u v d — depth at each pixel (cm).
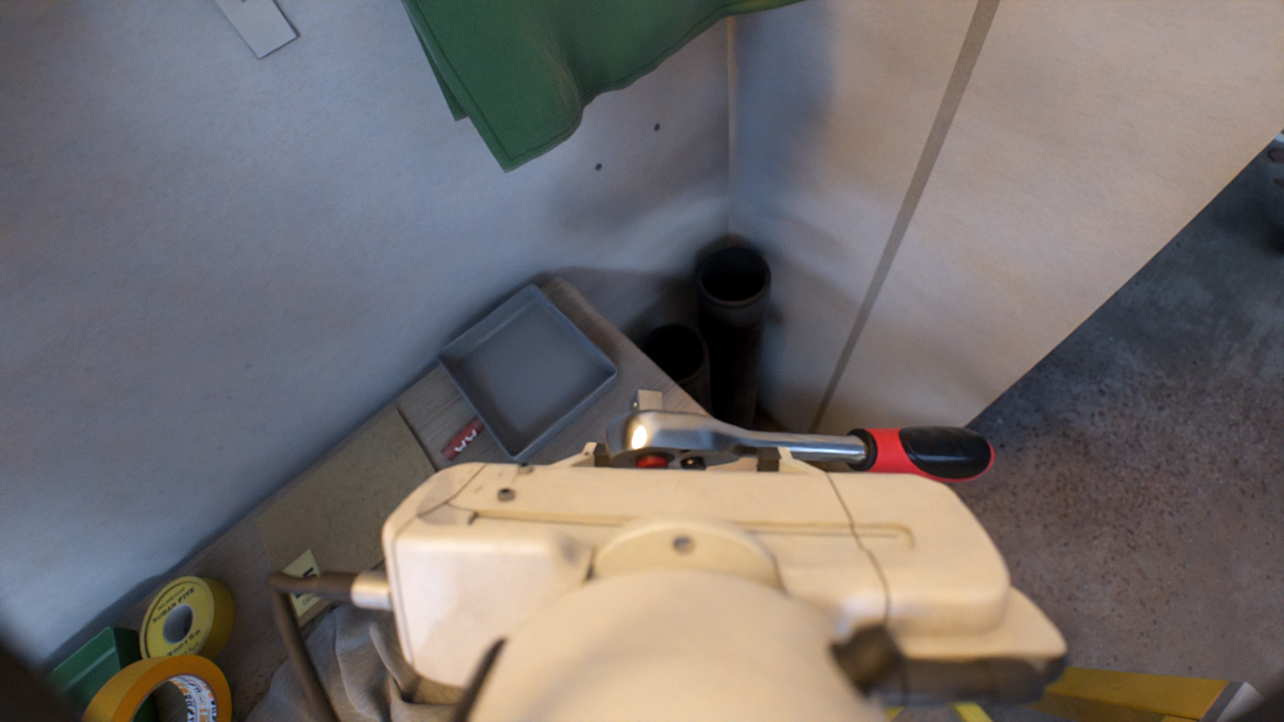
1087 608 93.7
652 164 59.4
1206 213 134.9
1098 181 34.5
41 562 37.6
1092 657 89.3
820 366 87.7
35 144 23.9
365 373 50.3
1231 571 91.3
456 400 51.2
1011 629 12.5
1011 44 33.3
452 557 13.5
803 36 46.7
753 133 61.7
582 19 32.2
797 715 6.8
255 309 38.5
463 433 47.5
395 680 36.7
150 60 25.3
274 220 35.5
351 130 35.3
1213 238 130.4
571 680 7.5
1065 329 44.6
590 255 62.5
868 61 43.2
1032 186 38.8
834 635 9.3
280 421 46.7
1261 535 93.3
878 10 39.3
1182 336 118.1
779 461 22.7
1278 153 140.8
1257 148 25.7
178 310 34.5
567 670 7.7
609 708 6.7
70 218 26.9
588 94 37.0
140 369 34.9
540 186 50.4
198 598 42.1
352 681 35.9
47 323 29.1
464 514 16.6
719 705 6.7
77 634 44.3
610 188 57.3
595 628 8.5
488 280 53.8
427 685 37.3
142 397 36.2
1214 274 125.0
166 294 33.3
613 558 13.9
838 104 48.9
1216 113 26.4
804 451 25.0
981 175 41.8
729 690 7.0
